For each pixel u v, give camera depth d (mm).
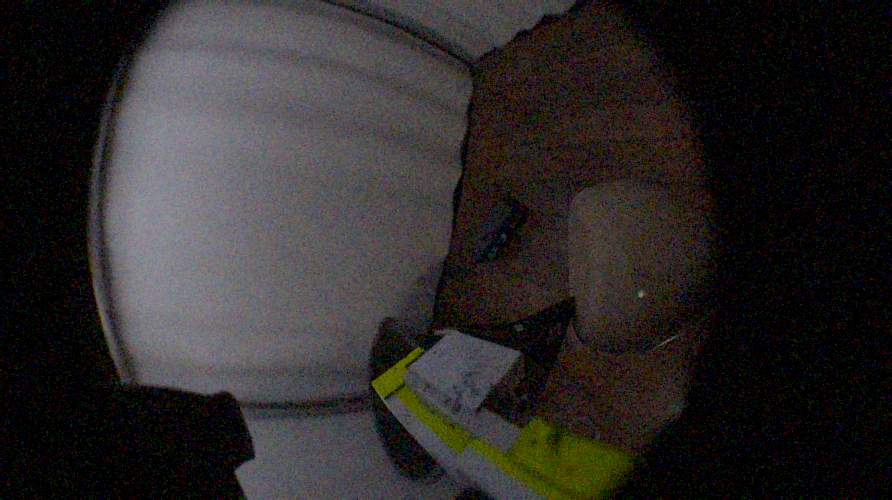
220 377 458
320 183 492
